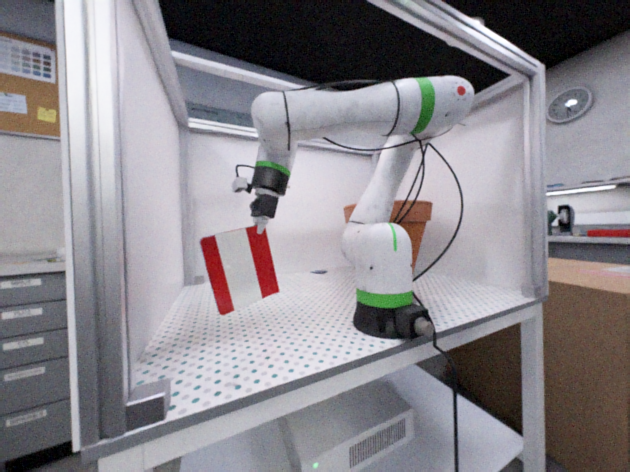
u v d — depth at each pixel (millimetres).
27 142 1329
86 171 249
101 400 261
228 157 1102
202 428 306
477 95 870
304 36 1680
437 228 1090
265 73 1985
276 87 801
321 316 605
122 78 287
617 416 760
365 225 591
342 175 1385
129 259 291
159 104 649
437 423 859
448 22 520
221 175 1088
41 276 924
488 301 687
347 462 681
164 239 657
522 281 790
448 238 1040
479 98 872
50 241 1371
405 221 864
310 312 637
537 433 723
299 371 373
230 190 1105
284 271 1223
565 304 884
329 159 1346
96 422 252
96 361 255
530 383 736
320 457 642
